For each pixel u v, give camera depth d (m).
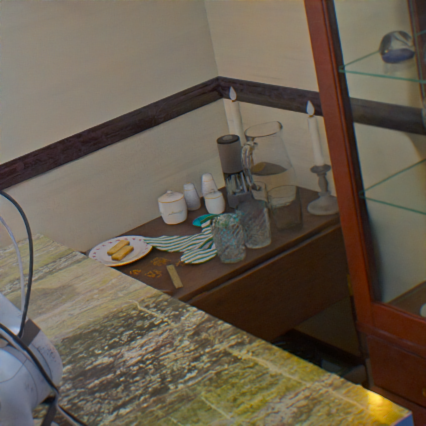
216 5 2.972
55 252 2.323
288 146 2.910
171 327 1.898
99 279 2.147
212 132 3.084
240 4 2.882
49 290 2.149
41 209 2.817
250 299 2.496
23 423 1.213
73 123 2.836
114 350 1.864
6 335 1.220
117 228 2.951
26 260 2.316
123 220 2.958
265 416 1.582
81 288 2.126
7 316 1.272
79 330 1.961
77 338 1.934
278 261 2.527
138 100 2.936
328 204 2.674
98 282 2.135
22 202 2.784
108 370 1.804
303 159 2.874
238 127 2.900
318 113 2.744
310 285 2.591
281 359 1.720
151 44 2.937
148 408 1.669
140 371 1.779
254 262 2.512
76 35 2.809
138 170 2.964
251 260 2.510
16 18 2.711
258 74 2.916
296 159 2.899
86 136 2.846
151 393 1.708
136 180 2.965
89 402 1.723
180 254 2.625
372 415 1.528
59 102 2.806
